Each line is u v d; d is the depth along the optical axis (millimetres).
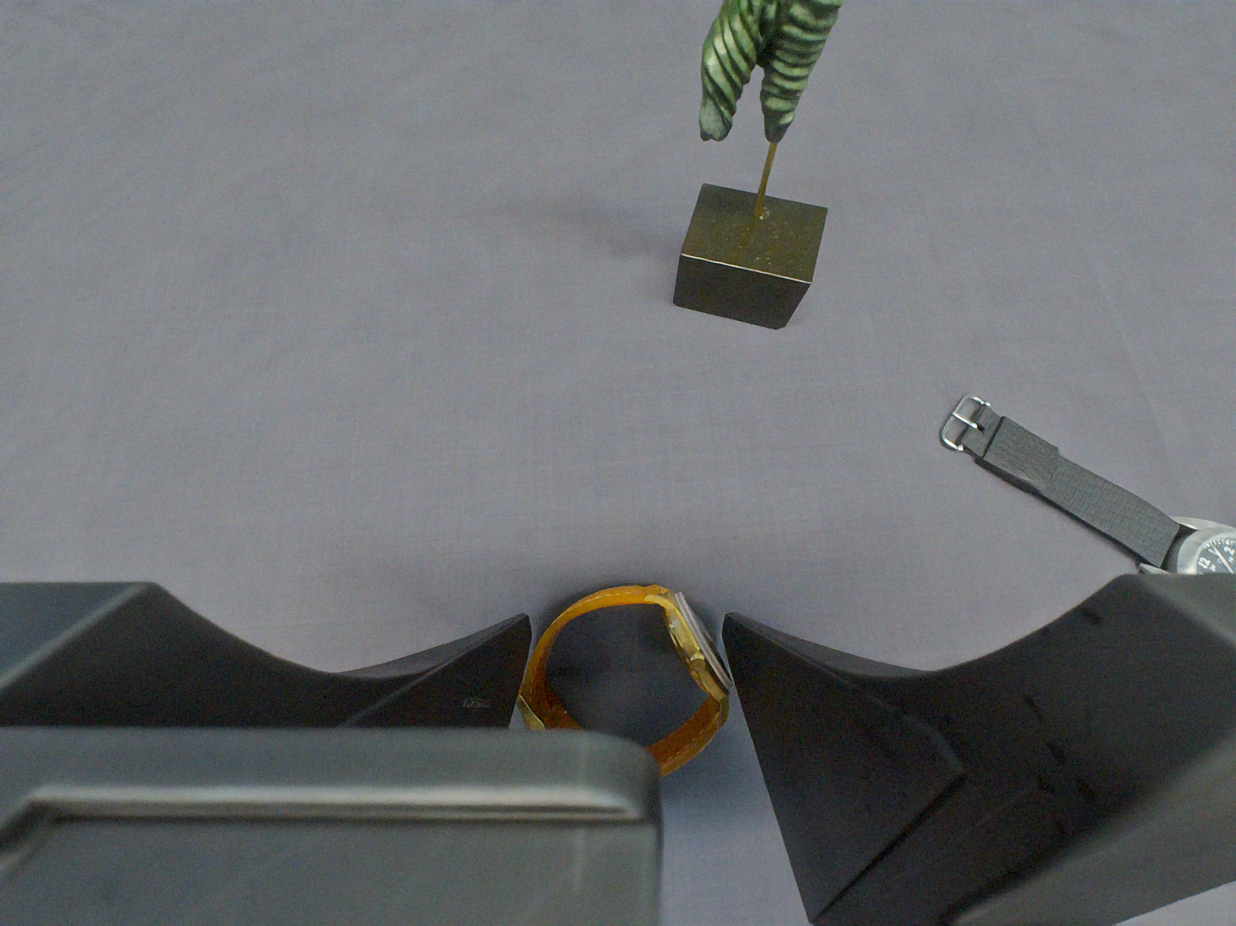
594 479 161
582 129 205
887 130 197
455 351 178
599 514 158
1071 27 209
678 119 204
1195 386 160
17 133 221
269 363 180
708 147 199
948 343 169
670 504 158
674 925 126
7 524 167
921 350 169
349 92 218
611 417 167
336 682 51
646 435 165
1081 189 185
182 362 182
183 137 215
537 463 164
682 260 152
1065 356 166
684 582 150
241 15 237
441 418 170
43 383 182
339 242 194
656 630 147
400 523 160
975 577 147
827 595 147
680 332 175
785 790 90
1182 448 155
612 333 177
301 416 173
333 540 160
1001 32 210
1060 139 192
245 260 194
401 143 208
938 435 160
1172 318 168
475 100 213
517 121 208
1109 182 185
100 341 186
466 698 87
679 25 220
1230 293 169
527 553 155
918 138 195
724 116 112
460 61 221
